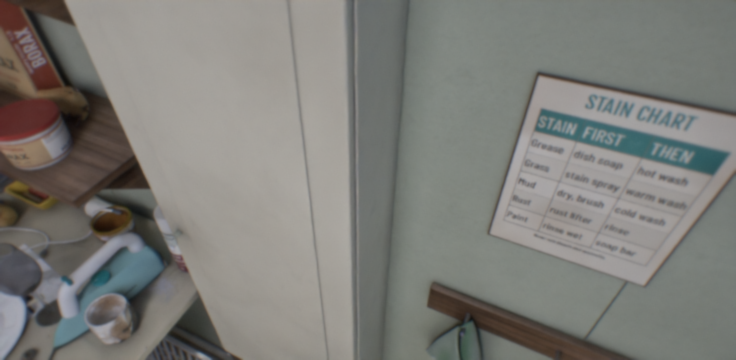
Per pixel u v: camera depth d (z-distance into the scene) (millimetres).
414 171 684
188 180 692
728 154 460
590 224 593
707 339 632
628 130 491
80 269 953
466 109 573
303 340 896
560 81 491
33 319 1023
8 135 729
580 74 481
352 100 456
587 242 614
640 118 477
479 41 508
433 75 563
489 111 559
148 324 1010
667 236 552
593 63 468
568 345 752
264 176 591
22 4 594
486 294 795
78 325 973
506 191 622
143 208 1247
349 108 455
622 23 433
